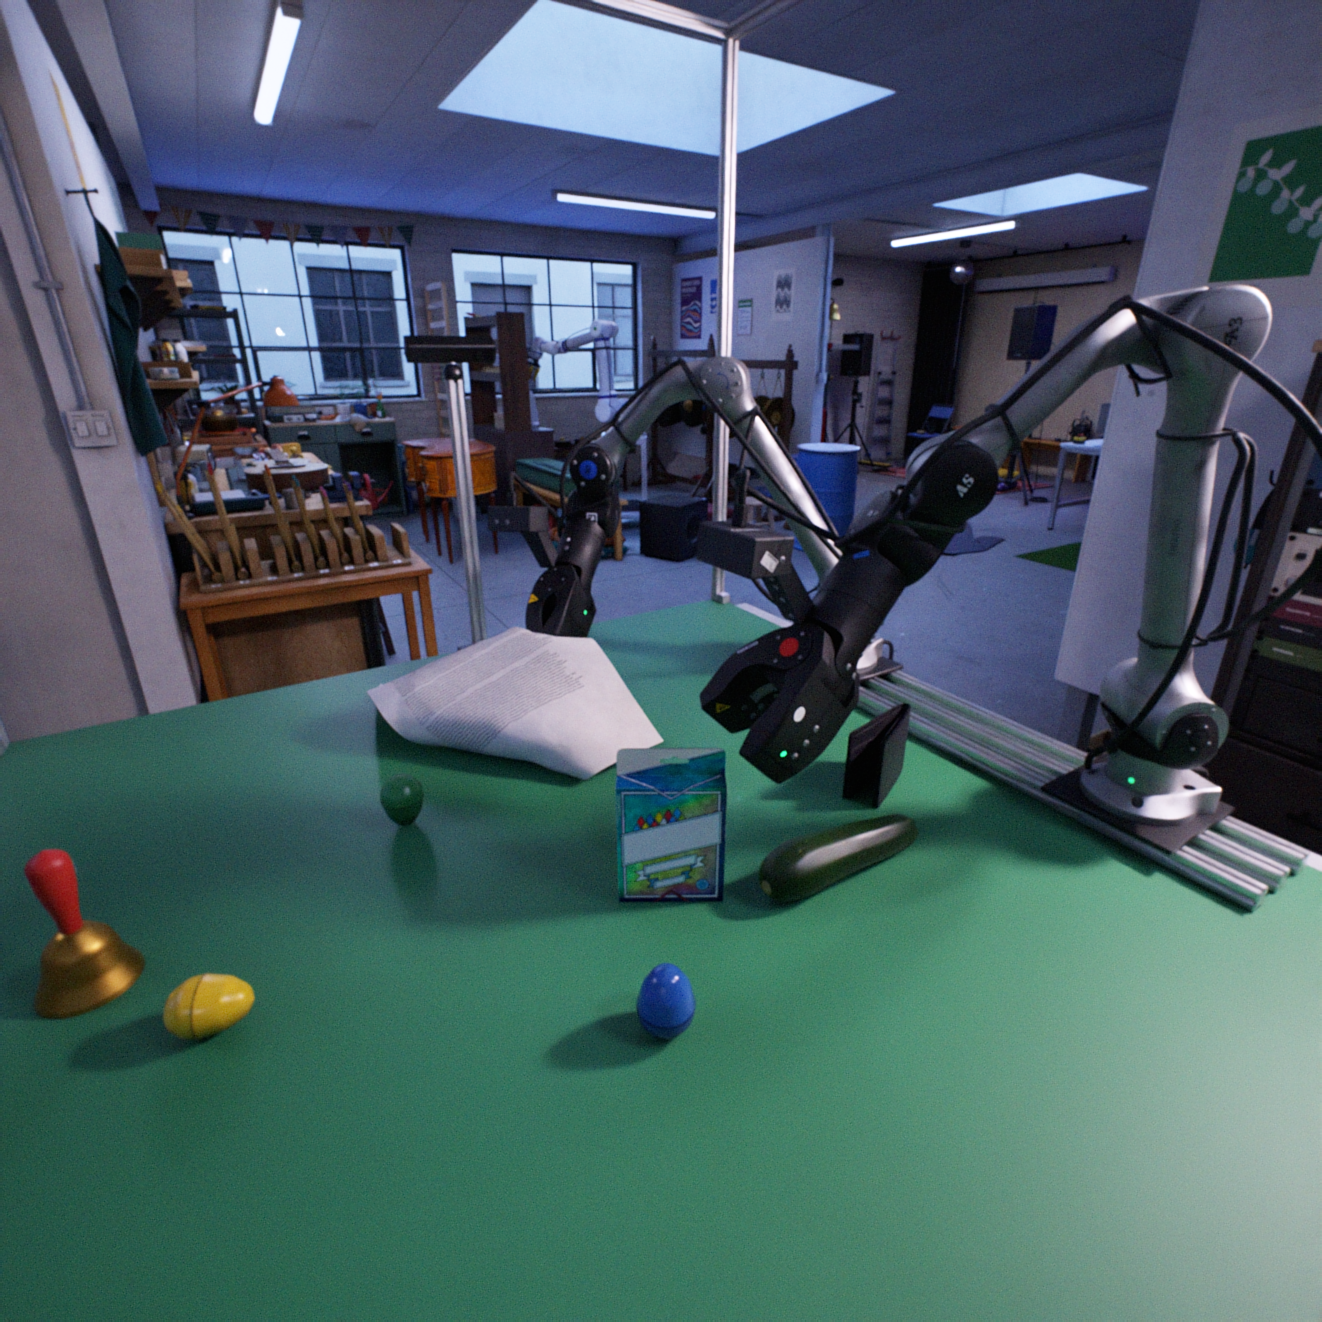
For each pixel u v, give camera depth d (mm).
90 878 687
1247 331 569
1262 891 645
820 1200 424
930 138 4171
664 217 6558
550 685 887
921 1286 386
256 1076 498
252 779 846
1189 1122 469
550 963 590
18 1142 460
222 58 3124
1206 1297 384
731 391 973
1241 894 652
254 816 778
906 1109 475
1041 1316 375
